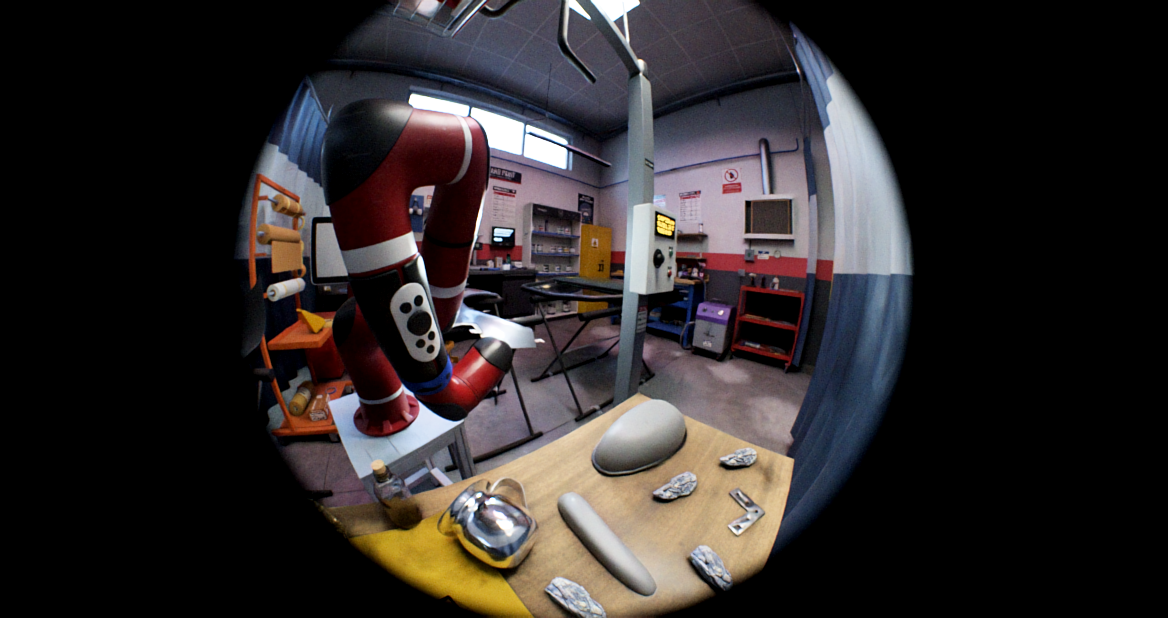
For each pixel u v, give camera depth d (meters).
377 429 0.405
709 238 2.882
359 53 1.314
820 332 1.763
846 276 0.556
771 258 2.243
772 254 2.229
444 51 1.870
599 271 4.079
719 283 2.809
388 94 1.889
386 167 0.160
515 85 2.830
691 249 3.111
